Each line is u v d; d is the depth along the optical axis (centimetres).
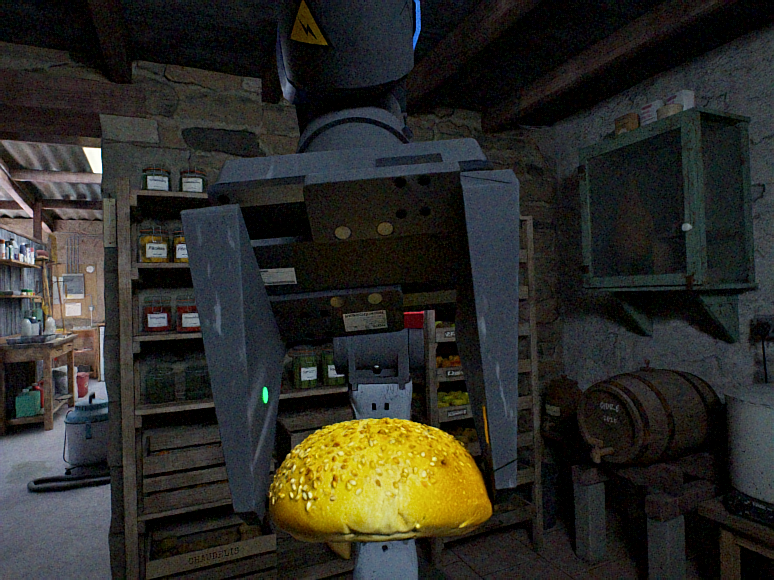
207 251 15.3
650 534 180.8
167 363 203.8
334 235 16.8
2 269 472.5
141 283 199.4
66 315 762.5
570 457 252.9
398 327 20.0
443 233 17.4
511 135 282.9
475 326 15.4
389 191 15.8
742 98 196.4
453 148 17.6
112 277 195.2
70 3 161.3
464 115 268.7
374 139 20.0
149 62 203.4
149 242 173.4
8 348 441.5
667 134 206.6
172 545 189.8
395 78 21.5
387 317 19.6
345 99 23.3
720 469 189.2
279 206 17.6
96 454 340.7
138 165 200.2
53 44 186.7
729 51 201.0
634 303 230.0
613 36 190.6
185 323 178.2
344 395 235.9
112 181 196.1
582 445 279.2
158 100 204.1
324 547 211.7
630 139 203.1
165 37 184.9
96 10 148.3
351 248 17.6
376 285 18.9
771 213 187.6
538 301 286.0
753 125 192.5
